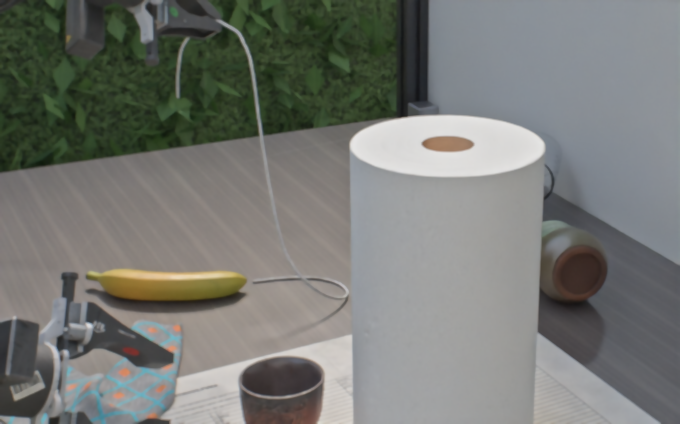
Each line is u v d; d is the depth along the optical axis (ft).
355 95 10.373
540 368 3.986
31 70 9.016
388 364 3.313
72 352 3.071
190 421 3.630
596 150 5.199
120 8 9.217
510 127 3.501
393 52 10.559
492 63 5.872
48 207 5.232
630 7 4.839
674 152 4.729
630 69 4.900
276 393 3.574
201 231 5.018
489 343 3.281
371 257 3.252
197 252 4.813
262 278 4.596
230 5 9.660
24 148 9.160
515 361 3.367
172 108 9.530
